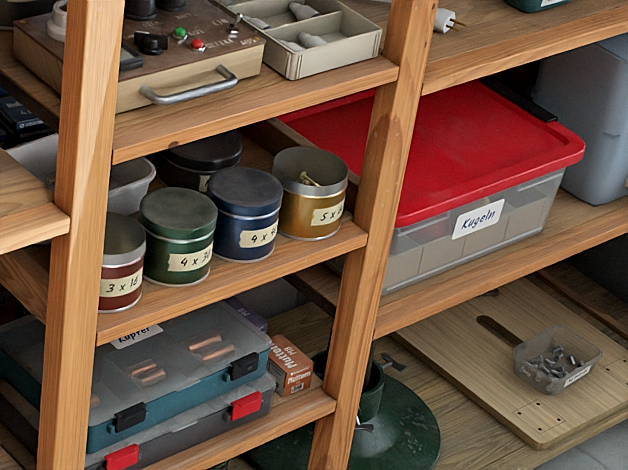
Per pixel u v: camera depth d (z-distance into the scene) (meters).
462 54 2.022
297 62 1.821
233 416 2.050
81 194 1.663
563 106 2.449
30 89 1.739
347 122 2.286
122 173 2.026
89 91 1.601
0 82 1.772
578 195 2.474
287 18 1.953
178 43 1.771
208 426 2.045
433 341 2.823
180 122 1.727
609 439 2.884
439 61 1.998
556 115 2.464
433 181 2.188
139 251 1.799
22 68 1.774
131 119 1.718
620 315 2.994
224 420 2.053
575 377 2.763
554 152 2.286
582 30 2.127
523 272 2.314
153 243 1.849
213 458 2.041
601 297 3.033
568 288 3.028
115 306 1.814
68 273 1.708
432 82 1.957
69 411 1.816
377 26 1.896
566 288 3.027
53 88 1.736
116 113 1.712
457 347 2.818
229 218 1.901
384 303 2.188
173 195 1.887
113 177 2.039
